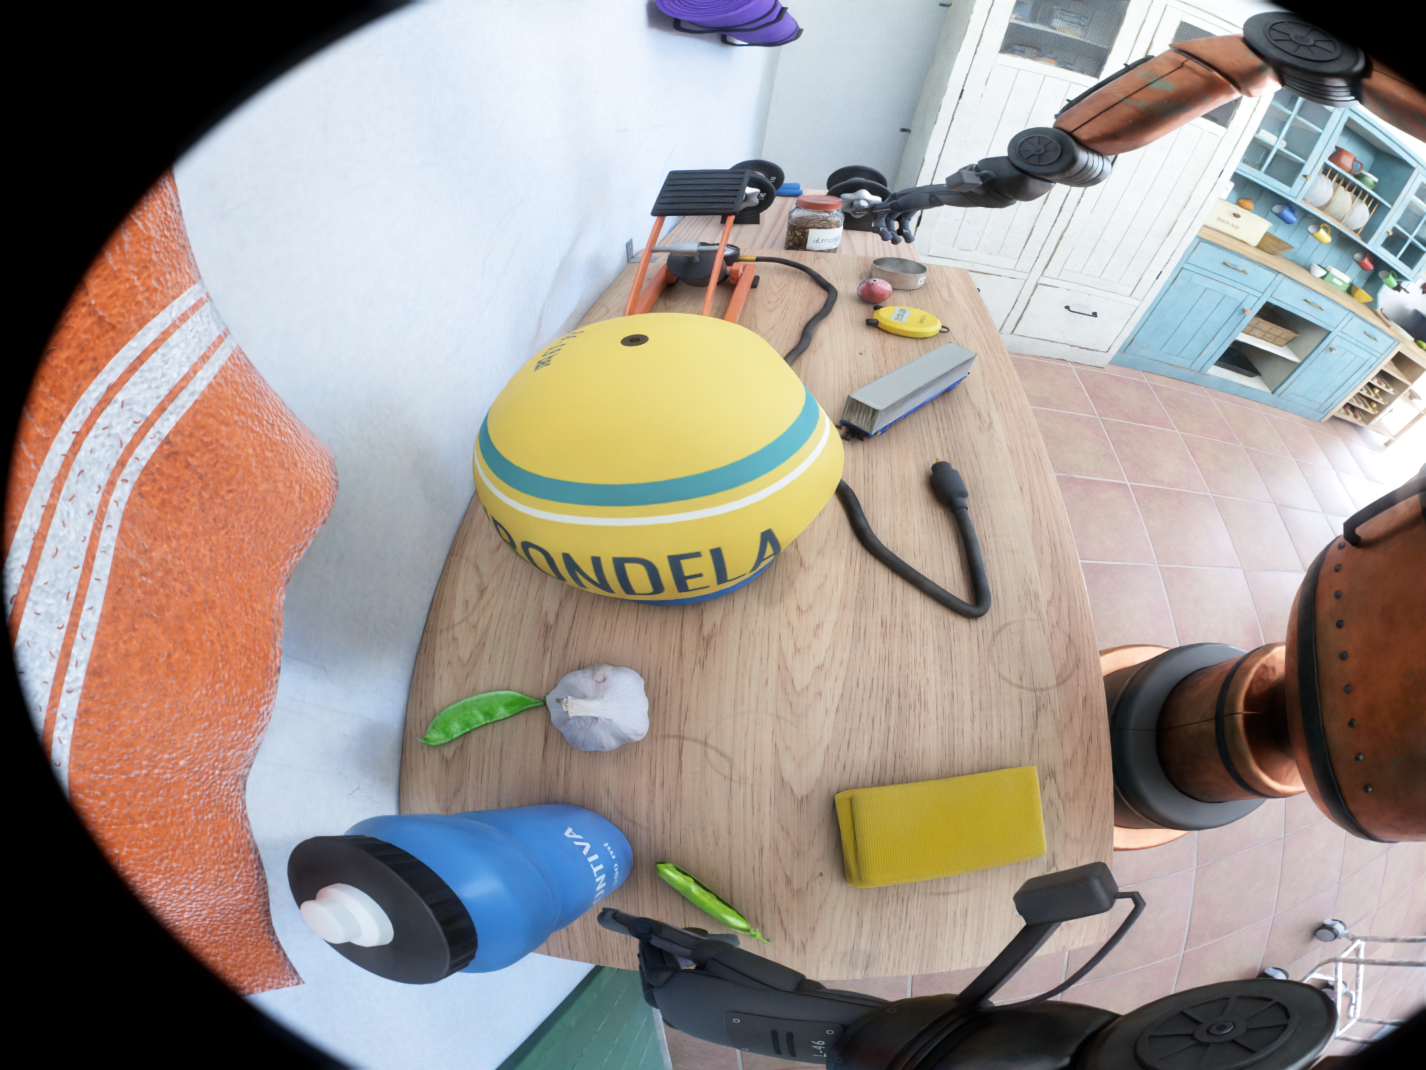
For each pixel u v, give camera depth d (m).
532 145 0.237
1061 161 0.287
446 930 0.068
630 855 0.233
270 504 0.096
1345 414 2.149
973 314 0.579
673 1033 0.572
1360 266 1.295
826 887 0.246
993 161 0.329
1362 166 0.720
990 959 0.219
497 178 0.228
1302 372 1.848
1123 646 0.737
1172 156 0.923
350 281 0.158
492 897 0.095
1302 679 0.274
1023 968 0.764
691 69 0.406
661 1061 0.477
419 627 0.296
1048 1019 0.075
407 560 0.282
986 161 0.333
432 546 0.312
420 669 0.282
